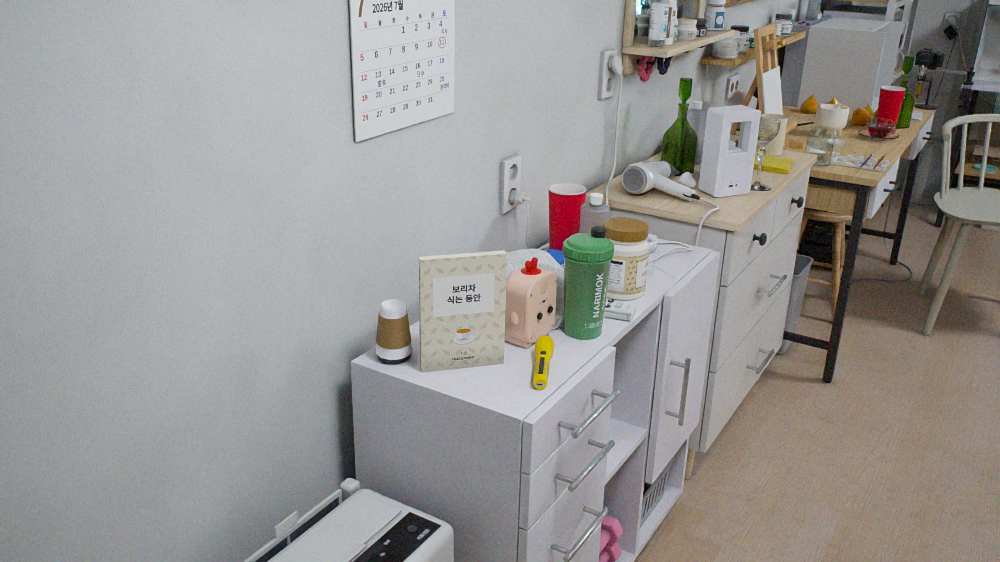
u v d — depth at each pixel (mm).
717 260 2120
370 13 1476
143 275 1207
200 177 1254
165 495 1330
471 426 1471
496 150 1939
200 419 1357
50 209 1070
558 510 1581
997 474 2603
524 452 1430
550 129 2136
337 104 1465
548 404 1457
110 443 1222
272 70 1326
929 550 2285
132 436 1252
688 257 2084
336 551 1387
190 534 1393
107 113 1107
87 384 1169
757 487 2515
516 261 1773
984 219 3246
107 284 1161
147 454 1283
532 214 2153
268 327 1441
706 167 2362
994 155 4581
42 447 1133
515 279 1602
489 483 1491
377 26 1499
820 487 2522
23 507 1129
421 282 1478
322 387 1597
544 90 2067
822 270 4052
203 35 1205
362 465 1649
